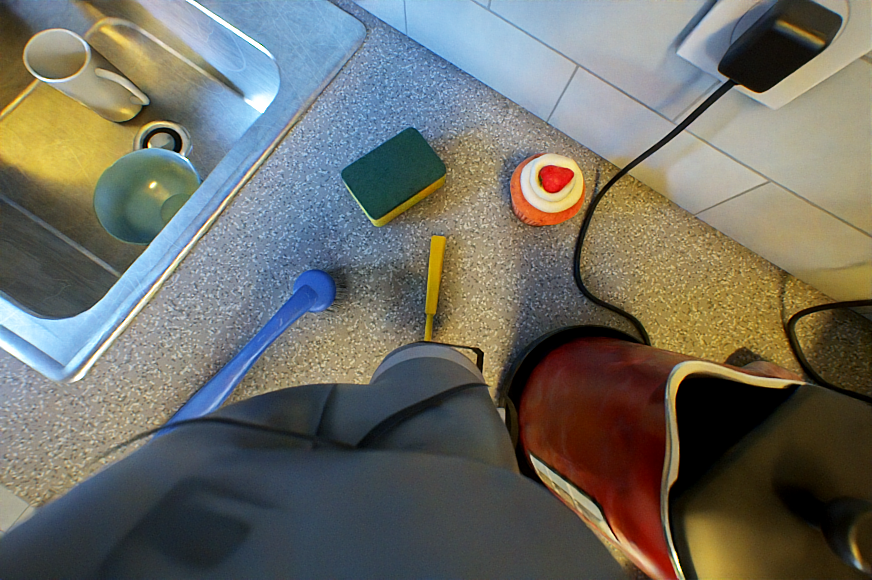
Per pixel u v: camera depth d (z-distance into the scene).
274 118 0.397
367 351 0.363
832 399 0.153
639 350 0.250
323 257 0.377
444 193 0.393
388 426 0.125
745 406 0.243
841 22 0.195
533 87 0.376
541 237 0.389
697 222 0.398
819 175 0.284
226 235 0.377
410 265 0.379
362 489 0.056
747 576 0.139
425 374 0.169
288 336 0.363
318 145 0.396
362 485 0.057
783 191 0.312
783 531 0.140
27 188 0.550
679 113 0.305
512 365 0.360
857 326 0.385
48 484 0.335
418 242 0.383
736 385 0.236
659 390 0.174
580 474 0.217
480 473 0.068
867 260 0.326
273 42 0.412
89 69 0.489
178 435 0.085
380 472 0.062
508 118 0.410
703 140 0.314
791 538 0.140
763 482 0.145
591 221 0.393
